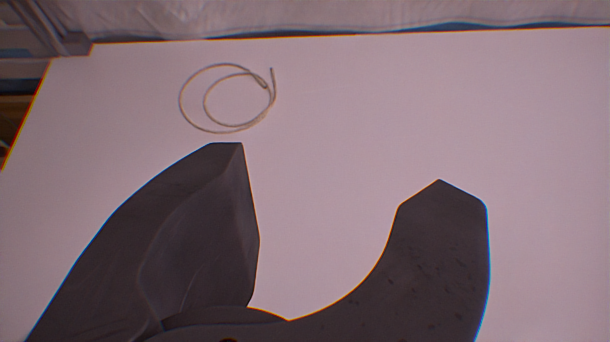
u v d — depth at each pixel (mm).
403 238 95
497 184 470
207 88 566
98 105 558
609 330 385
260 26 613
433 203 110
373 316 77
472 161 488
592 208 450
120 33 627
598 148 490
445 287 83
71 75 590
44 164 510
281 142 513
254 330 75
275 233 449
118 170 501
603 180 467
